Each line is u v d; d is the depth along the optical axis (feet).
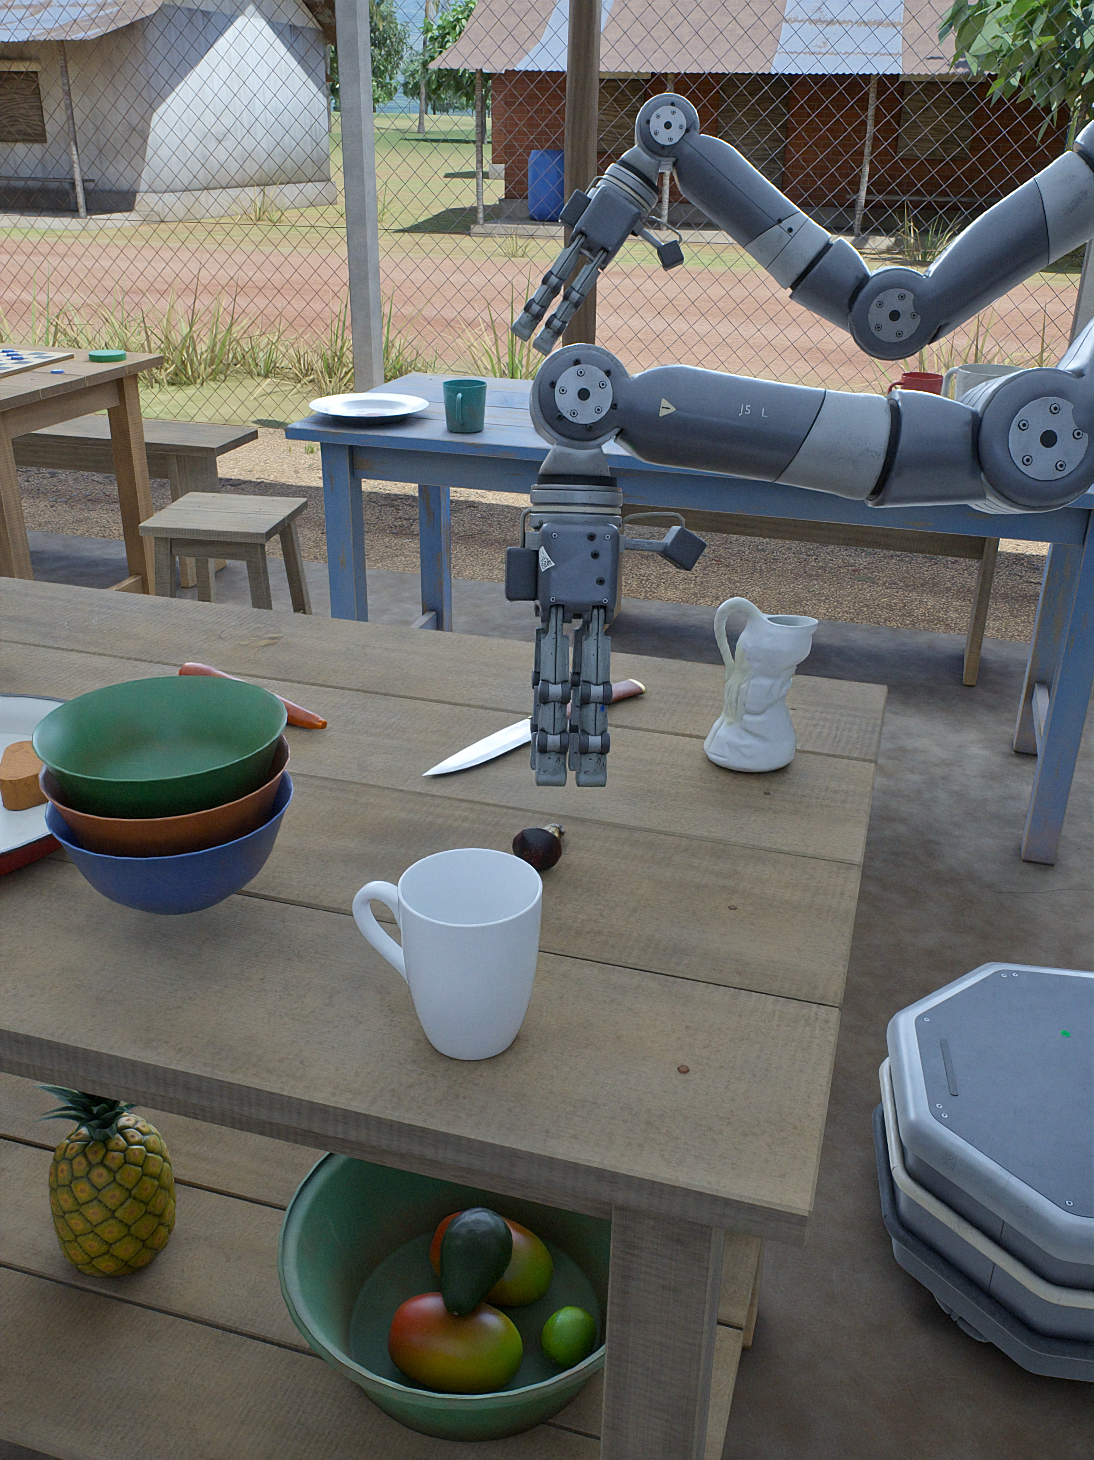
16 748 3.247
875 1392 4.635
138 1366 3.888
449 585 10.420
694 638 11.491
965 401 2.913
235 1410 3.760
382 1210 4.248
